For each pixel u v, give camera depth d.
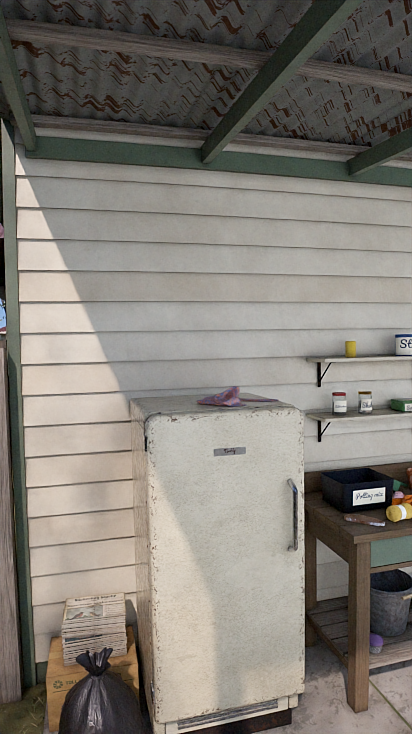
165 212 2.368
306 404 2.605
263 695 1.871
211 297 2.446
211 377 2.465
